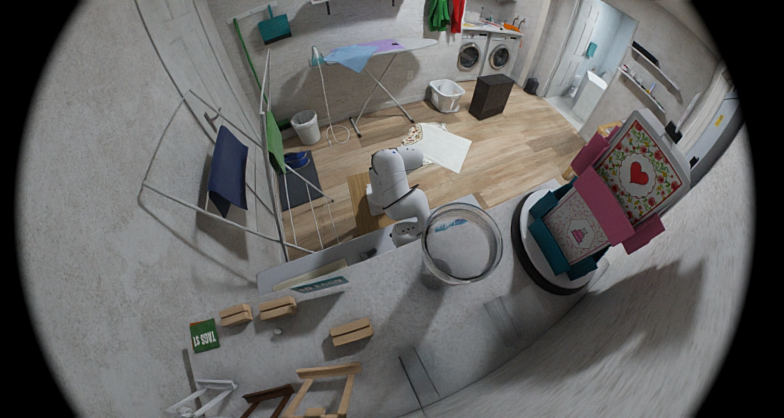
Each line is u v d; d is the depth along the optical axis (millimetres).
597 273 359
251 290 924
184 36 593
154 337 282
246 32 1162
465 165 1985
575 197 280
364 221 1049
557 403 117
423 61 2063
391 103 2428
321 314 362
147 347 243
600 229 241
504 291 368
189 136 705
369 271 401
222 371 289
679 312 58
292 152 2151
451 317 353
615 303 203
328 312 364
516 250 403
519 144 2145
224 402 253
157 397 183
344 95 2121
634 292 175
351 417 266
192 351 300
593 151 225
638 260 239
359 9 1379
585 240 275
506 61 2622
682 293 68
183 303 453
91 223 179
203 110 855
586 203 243
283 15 1147
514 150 2094
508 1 2083
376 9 1421
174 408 143
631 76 1065
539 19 1814
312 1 1102
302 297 377
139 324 252
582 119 2531
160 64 448
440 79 2346
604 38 1989
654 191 134
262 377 295
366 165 2010
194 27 678
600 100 1733
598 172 223
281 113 1984
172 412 127
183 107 659
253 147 1625
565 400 113
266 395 255
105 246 216
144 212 389
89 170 177
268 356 317
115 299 205
